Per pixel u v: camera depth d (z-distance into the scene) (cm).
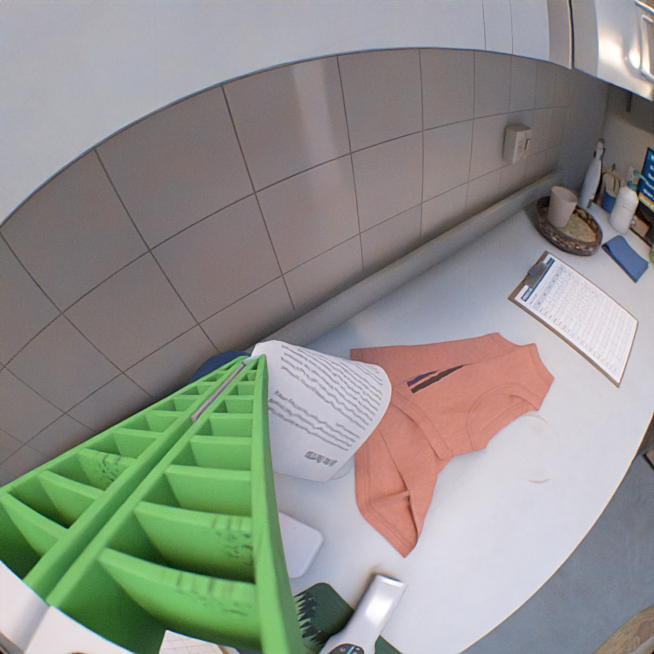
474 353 52.4
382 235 56.8
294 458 17.6
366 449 45.6
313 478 20.7
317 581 34.0
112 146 23.9
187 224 35.4
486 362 49.7
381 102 37.9
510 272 62.8
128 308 37.2
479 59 38.9
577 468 35.9
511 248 67.3
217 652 25.1
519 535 32.5
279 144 35.2
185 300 42.2
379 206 51.6
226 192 35.7
